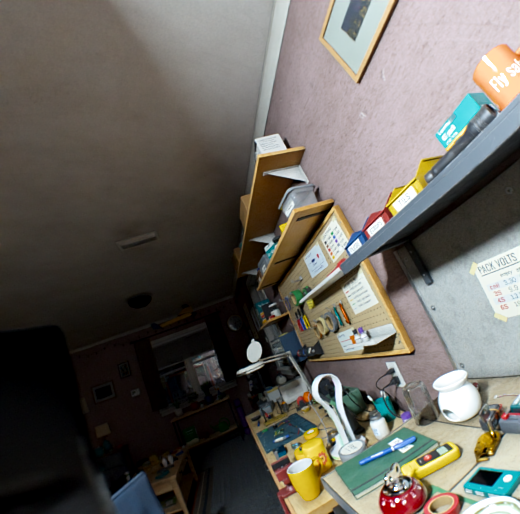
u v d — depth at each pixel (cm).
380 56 67.9
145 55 96.2
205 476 298.9
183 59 104.4
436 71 55.1
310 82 101.6
